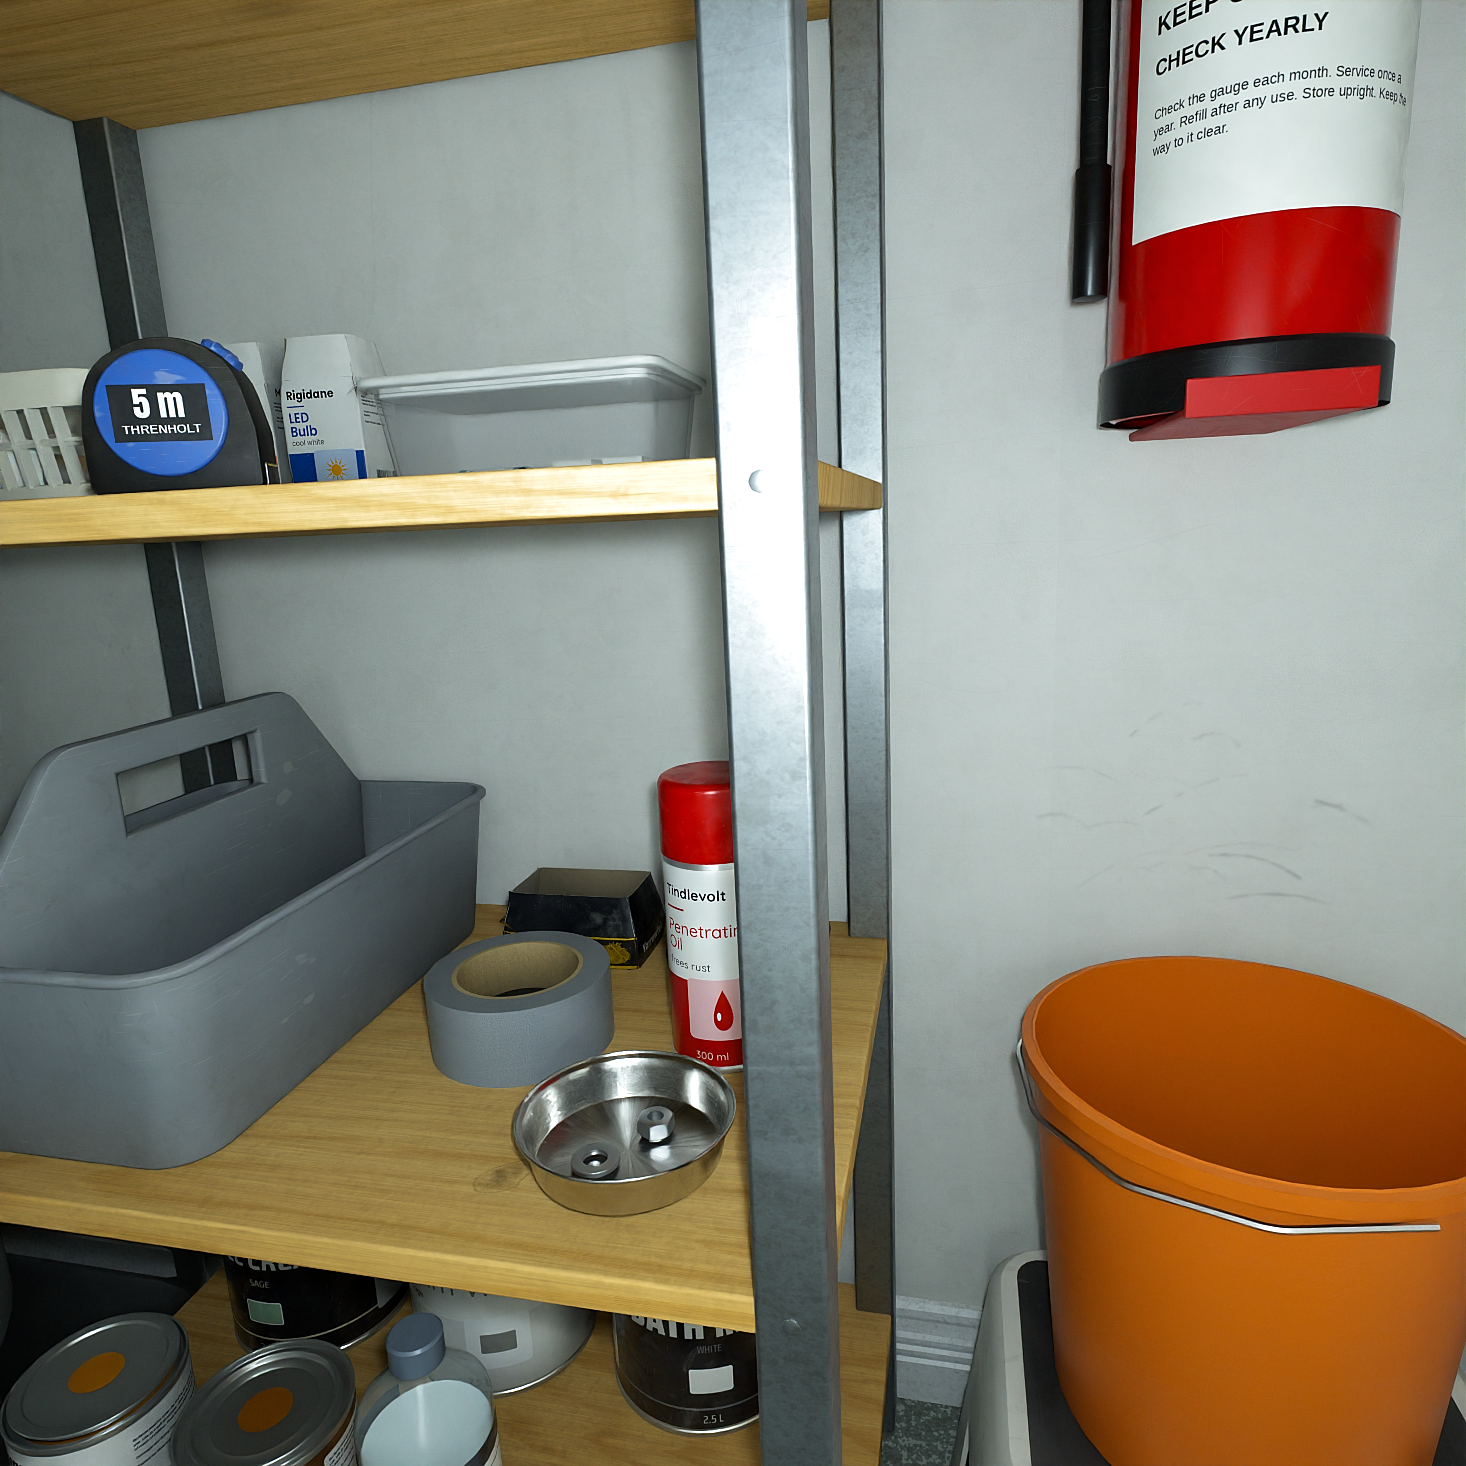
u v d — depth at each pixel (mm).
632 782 823
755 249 317
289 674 875
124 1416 651
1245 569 683
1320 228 489
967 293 685
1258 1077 687
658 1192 443
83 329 846
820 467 376
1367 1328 477
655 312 735
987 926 781
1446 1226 464
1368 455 652
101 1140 508
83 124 752
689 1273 424
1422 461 646
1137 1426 551
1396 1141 619
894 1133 839
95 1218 485
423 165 750
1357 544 665
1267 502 671
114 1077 490
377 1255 449
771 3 300
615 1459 705
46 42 634
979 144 663
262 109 769
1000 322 684
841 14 621
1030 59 646
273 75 693
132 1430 624
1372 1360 483
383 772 875
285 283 796
